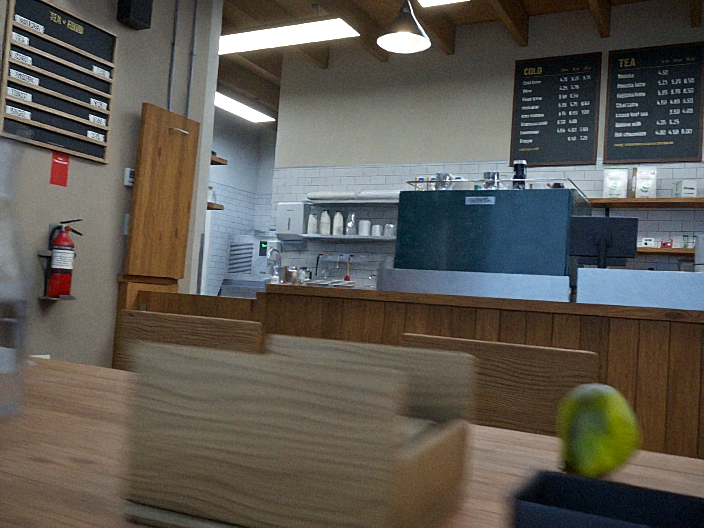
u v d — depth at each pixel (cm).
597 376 252.8
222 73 674.5
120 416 66.5
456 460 42.6
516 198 286.2
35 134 320.6
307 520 33.0
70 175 340.4
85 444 54.3
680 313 239.6
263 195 892.8
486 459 58.8
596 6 456.2
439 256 300.3
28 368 96.0
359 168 595.0
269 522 33.7
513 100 532.7
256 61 622.9
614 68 499.5
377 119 590.4
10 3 305.2
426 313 286.2
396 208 575.4
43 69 323.1
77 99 341.0
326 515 32.6
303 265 614.3
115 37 359.5
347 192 573.6
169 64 399.0
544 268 278.6
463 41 558.6
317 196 586.5
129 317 137.1
